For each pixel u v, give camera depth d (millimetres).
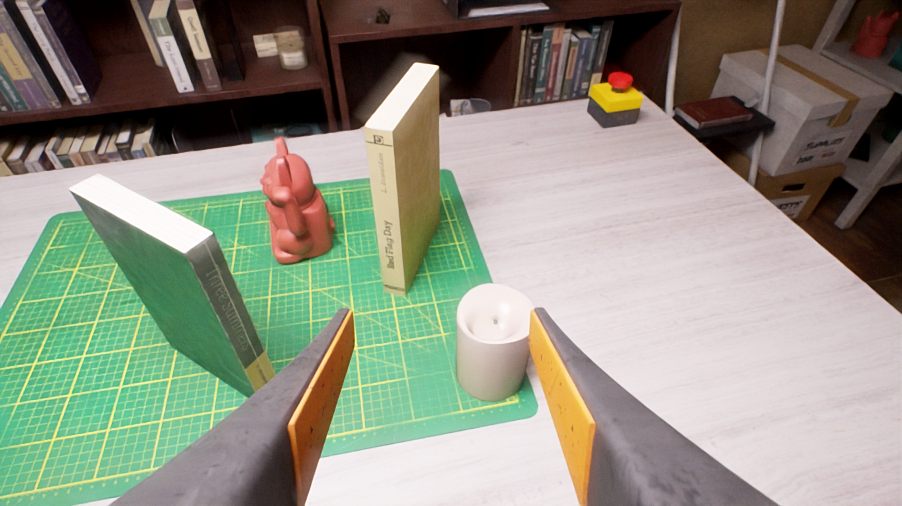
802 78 1685
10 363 554
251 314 604
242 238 700
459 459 482
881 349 573
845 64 1826
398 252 572
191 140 1552
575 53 1361
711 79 1951
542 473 472
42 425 503
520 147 871
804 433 501
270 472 86
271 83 1225
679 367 555
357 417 510
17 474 468
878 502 455
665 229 719
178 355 562
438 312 607
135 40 1328
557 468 476
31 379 540
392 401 523
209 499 74
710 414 516
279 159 573
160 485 77
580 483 103
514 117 944
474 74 1608
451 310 609
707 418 512
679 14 1440
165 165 830
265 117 1564
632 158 848
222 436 90
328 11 1254
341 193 774
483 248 690
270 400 102
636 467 82
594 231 716
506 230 717
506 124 926
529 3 1280
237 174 812
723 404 524
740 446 492
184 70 1159
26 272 653
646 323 599
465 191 782
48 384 536
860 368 555
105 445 488
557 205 758
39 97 1119
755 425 507
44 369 549
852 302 623
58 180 799
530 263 670
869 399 528
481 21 1210
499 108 1444
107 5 1260
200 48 1126
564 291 635
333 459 481
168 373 546
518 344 458
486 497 457
